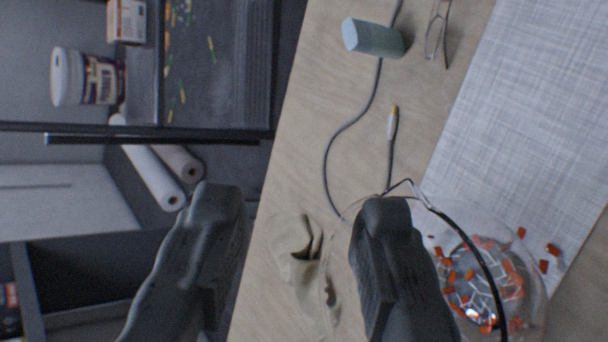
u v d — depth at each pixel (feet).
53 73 8.390
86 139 3.413
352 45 1.973
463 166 1.897
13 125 3.108
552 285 1.617
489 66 1.799
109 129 3.293
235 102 3.894
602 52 1.484
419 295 0.435
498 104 1.771
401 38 2.144
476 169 1.849
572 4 1.554
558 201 1.599
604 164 1.483
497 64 1.773
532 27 1.663
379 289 0.429
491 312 1.729
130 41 3.312
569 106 1.566
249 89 3.703
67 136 3.305
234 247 0.490
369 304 0.458
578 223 1.548
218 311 0.445
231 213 0.477
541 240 1.647
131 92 3.676
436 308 0.421
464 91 1.889
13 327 4.790
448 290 1.849
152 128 3.387
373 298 0.444
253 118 3.659
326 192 2.581
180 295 0.409
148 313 0.393
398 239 0.484
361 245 0.500
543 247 1.641
